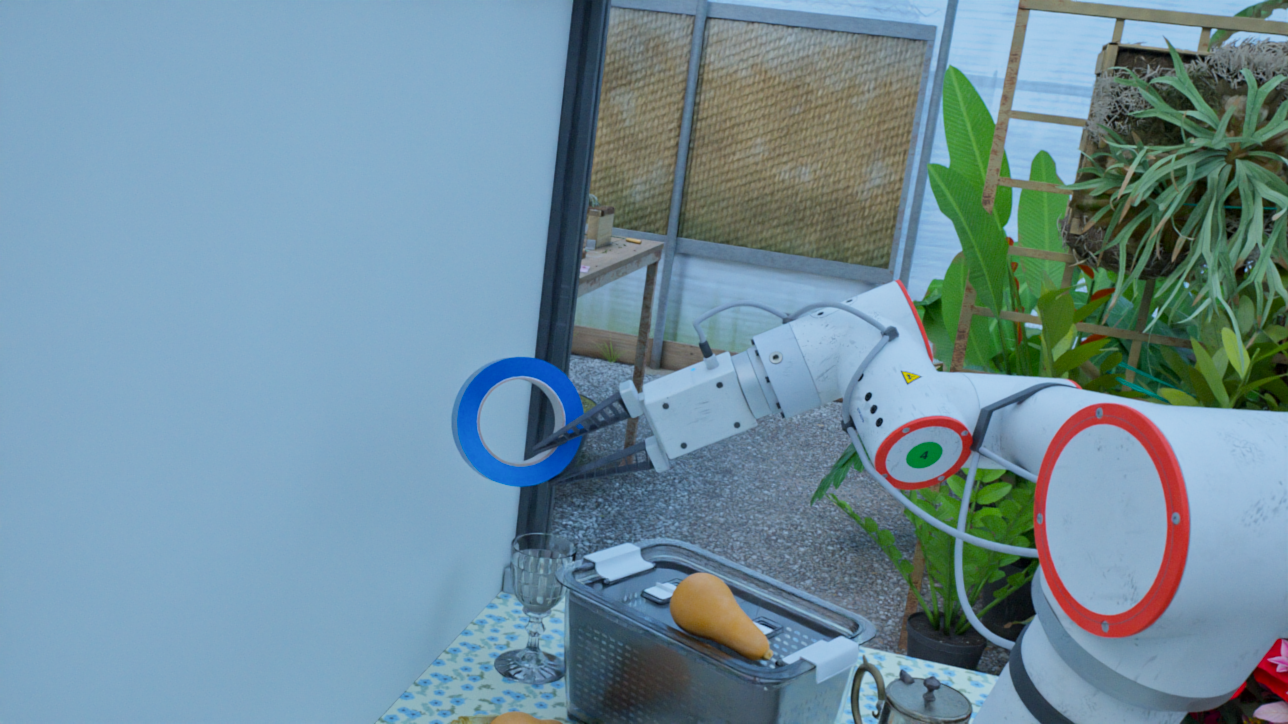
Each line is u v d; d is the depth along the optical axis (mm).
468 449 1108
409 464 1336
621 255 4056
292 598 1122
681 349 6202
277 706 1131
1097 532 621
